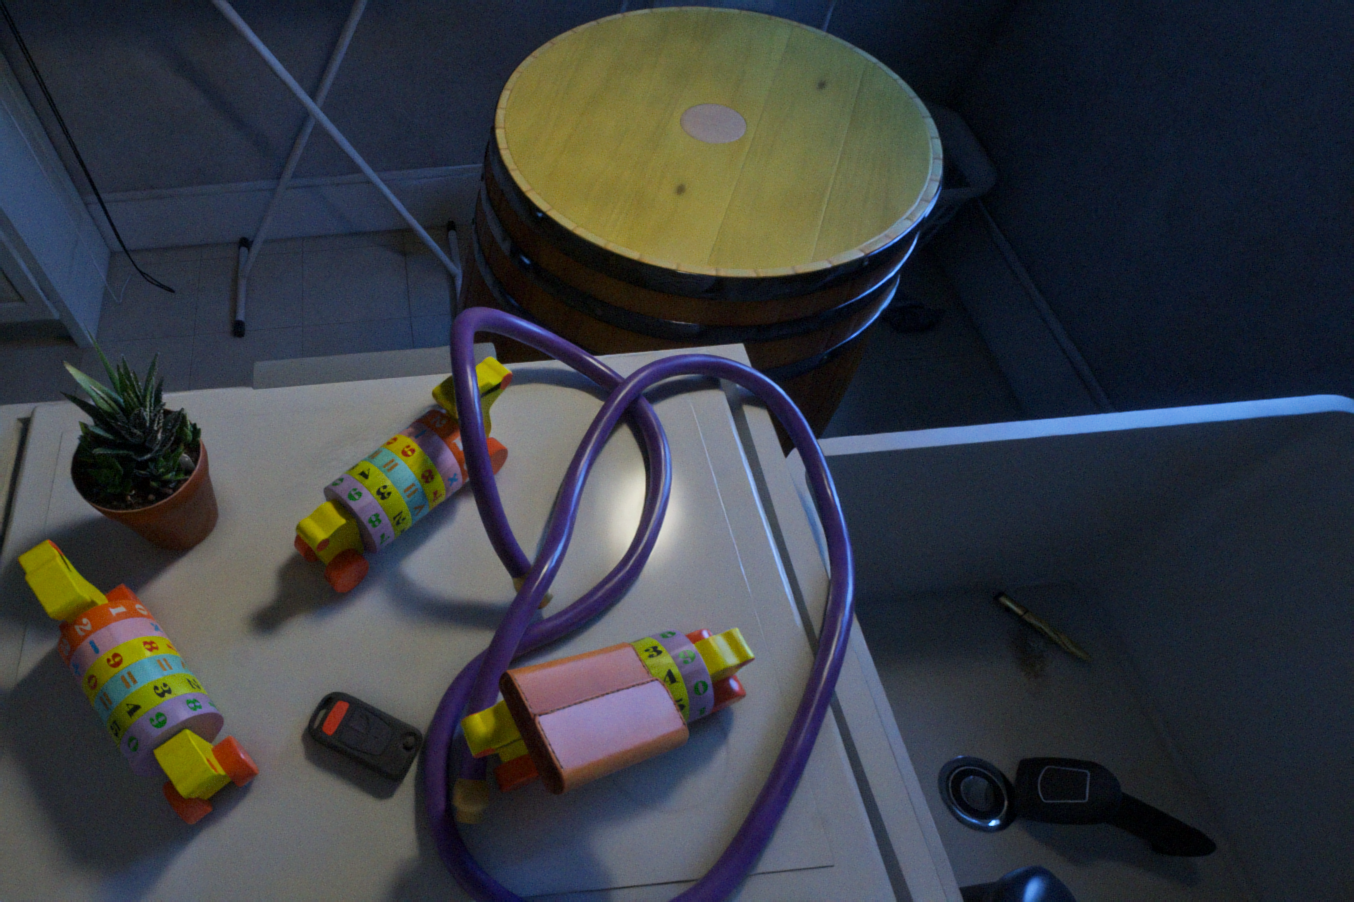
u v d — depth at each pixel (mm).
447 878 421
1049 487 718
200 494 480
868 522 747
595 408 574
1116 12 1433
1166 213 1375
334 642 488
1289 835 722
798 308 712
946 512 744
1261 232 1225
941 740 837
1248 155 1234
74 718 468
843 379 872
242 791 445
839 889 415
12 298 1688
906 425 1706
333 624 494
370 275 1966
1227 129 1261
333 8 1552
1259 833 748
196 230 1990
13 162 1564
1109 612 890
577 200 727
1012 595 917
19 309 1713
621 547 517
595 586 489
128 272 1988
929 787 813
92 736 462
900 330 1828
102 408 435
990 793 806
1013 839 787
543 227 731
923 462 657
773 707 463
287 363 603
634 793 440
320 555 471
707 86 810
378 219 2012
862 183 731
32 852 431
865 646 552
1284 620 714
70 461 560
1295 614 705
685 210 718
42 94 1653
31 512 541
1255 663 741
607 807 437
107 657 412
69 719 468
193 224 1973
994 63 1733
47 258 1665
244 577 512
